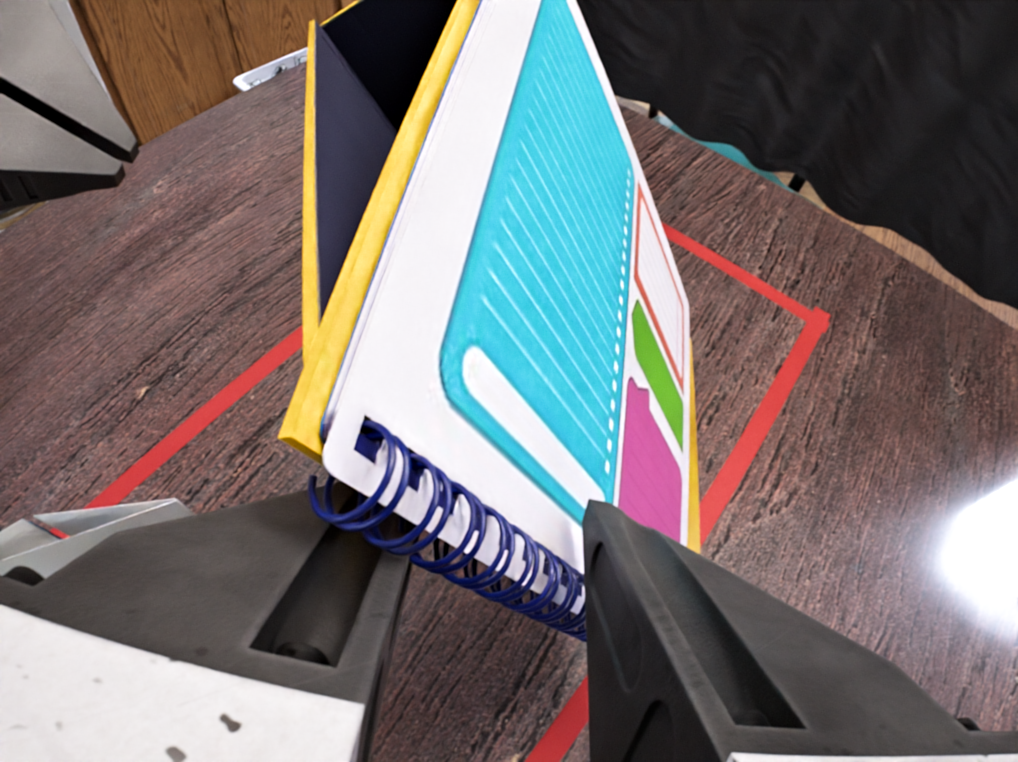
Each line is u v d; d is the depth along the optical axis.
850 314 0.502
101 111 0.121
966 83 0.421
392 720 0.305
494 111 0.097
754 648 0.058
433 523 0.069
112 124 0.123
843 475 0.409
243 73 1.677
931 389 0.460
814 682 0.053
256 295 0.468
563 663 0.328
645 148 0.620
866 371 0.466
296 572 0.056
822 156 0.582
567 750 0.301
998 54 0.393
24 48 0.109
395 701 0.311
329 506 0.060
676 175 0.596
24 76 0.109
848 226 0.575
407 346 0.068
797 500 0.396
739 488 0.399
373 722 0.057
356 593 0.063
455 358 0.078
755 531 0.381
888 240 0.689
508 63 0.106
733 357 0.464
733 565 0.367
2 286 0.458
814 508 0.393
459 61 0.095
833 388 0.453
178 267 0.480
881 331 0.494
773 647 0.059
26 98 0.111
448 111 0.085
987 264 0.512
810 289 0.516
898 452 0.423
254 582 0.052
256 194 0.538
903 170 0.510
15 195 0.114
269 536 0.062
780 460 0.413
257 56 1.686
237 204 0.529
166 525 0.059
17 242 0.488
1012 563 0.373
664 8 0.572
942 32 0.408
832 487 0.403
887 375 0.465
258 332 0.447
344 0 1.876
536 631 0.338
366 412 0.061
